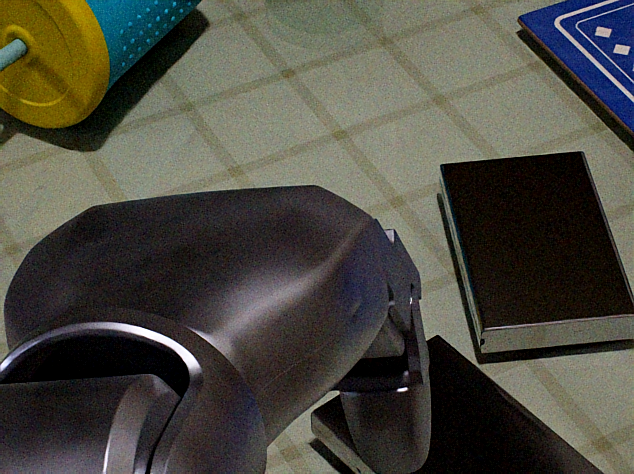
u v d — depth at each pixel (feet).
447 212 2.353
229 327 1.226
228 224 1.354
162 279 1.273
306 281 1.279
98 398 1.068
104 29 2.405
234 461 1.131
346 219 1.367
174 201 1.423
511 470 1.994
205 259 1.296
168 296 1.248
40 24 2.406
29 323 1.279
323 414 2.061
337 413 2.061
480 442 2.025
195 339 1.177
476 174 2.367
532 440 2.025
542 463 2.000
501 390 2.082
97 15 2.396
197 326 1.219
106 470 1.026
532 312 2.176
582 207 2.315
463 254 2.257
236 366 1.216
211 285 1.256
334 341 1.304
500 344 2.176
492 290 2.205
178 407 1.118
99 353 1.216
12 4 2.414
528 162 2.383
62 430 1.050
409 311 1.543
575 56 2.596
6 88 2.512
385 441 1.605
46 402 1.076
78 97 2.439
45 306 1.282
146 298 1.250
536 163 2.381
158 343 1.161
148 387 1.092
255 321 1.240
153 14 2.511
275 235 1.321
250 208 1.379
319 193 1.401
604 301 2.187
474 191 2.342
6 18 2.435
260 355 1.237
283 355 1.256
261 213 1.366
